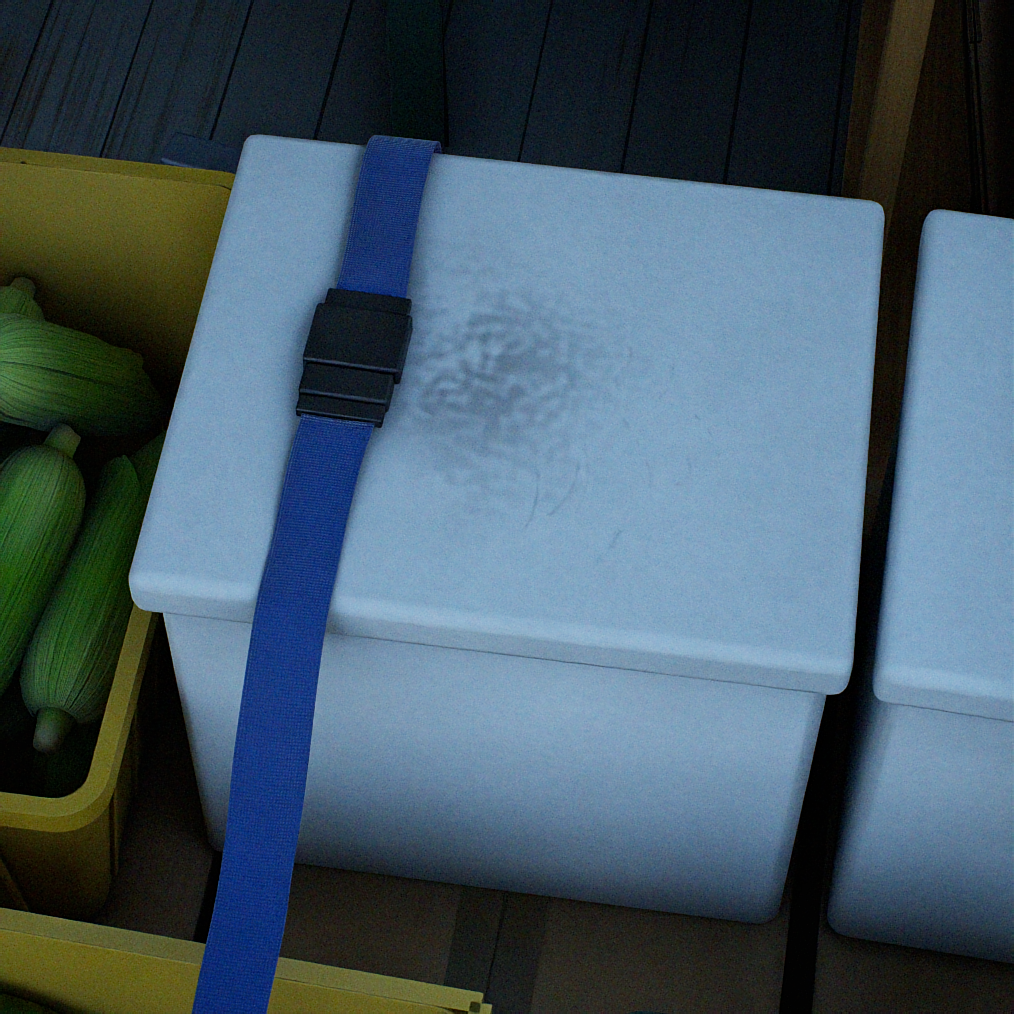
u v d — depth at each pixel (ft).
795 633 3.749
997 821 4.065
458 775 4.213
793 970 5.195
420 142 4.277
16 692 4.596
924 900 4.335
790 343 4.059
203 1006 3.602
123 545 4.533
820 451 3.938
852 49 7.362
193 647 3.987
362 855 4.513
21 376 4.416
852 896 4.373
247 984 3.618
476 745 4.119
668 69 7.313
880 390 6.368
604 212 4.214
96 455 5.096
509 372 4.023
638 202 4.227
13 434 4.927
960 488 3.900
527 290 4.118
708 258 4.159
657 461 3.925
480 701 3.998
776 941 4.516
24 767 4.692
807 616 3.766
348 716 4.100
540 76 7.294
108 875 4.487
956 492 3.895
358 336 4.012
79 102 7.226
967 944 4.444
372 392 3.953
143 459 4.705
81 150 7.121
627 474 3.911
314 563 3.806
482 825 4.350
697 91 7.264
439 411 3.978
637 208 4.220
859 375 4.024
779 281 4.132
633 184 4.250
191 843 4.619
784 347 4.054
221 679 4.059
